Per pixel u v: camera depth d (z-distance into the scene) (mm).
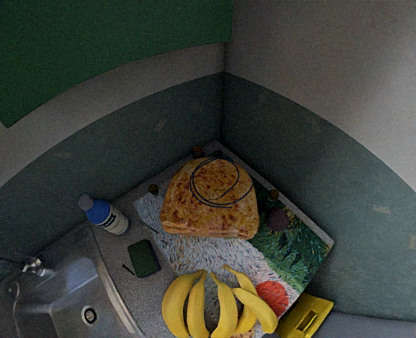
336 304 542
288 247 390
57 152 269
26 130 193
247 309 276
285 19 212
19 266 241
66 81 120
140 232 430
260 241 408
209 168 498
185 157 603
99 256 375
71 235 407
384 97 158
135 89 313
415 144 140
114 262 372
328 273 509
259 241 408
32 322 241
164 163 552
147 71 302
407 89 119
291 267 356
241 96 447
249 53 331
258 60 326
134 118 362
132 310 297
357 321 385
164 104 393
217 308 307
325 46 193
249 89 406
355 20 125
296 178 446
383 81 147
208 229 379
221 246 405
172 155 553
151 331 267
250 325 248
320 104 272
